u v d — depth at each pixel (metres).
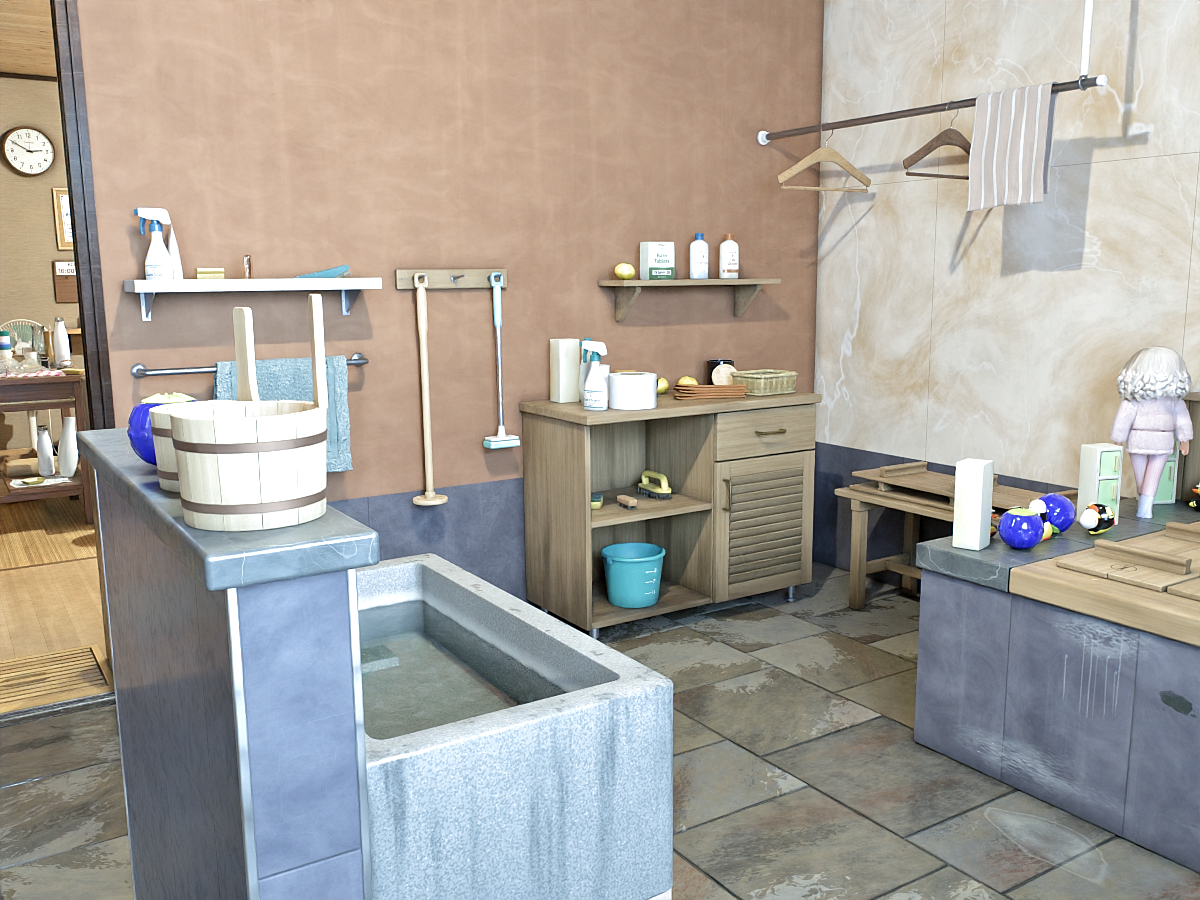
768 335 4.082
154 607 1.338
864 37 3.851
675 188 3.746
